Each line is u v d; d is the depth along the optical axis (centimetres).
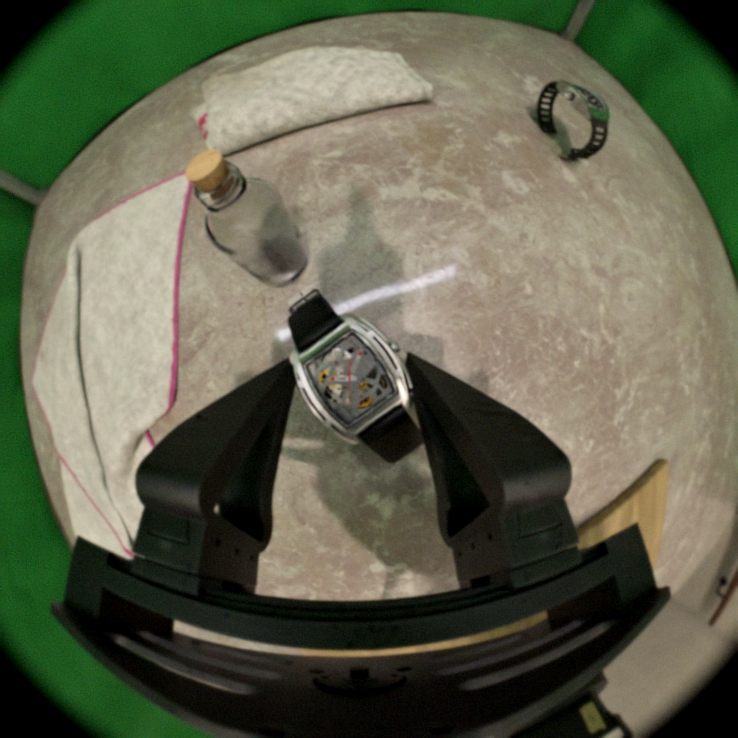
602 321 16.3
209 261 17.1
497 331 16.5
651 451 15.7
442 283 16.6
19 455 14.1
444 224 16.8
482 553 5.3
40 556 10.5
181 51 15.1
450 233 16.8
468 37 18.1
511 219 16.8
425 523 16.0
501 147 17.1
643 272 16.4
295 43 18.4
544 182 16.9
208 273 17.0
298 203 17.1
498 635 14.0
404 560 15.9
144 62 12.9
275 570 16.0
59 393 16.0
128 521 14.3
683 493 15.1
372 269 16.8
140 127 18.4
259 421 7.7
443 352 16.5
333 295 16.7
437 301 16.6
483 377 16.4
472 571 5.6
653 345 16.1
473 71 17.6
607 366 16.2
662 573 14.5
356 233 16.9
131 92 16.7
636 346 16.1
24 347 17.6
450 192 16.9
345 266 16.8
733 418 15.1
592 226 16.6
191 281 17.0
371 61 15.1
